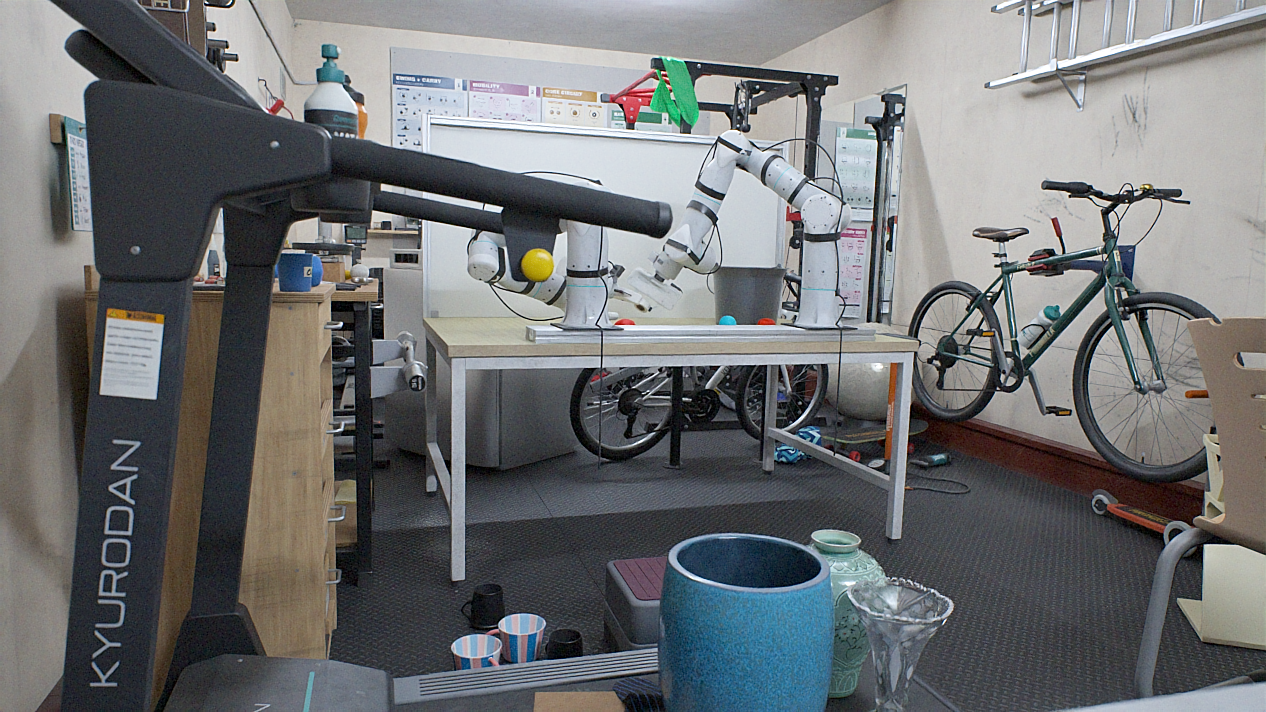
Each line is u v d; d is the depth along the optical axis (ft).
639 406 12.569
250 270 4.762
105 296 2.586
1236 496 5.288
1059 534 9.917
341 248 7.483
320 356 5.459
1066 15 11.984
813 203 8.686
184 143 2.577
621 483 11.629
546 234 3.054
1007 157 13.140
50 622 4.731
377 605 7.432
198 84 2.740
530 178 2.936
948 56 14.473
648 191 11.328
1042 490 11.849
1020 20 12.843
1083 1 11.693
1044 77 12.393
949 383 14.541
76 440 5.165
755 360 8.558
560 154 10.892
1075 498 11.483
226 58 8.515
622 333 8.080
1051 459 12.178
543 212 2.976
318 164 2.695
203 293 5.078
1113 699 6.148
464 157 10.520
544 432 12.662
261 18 13.231
